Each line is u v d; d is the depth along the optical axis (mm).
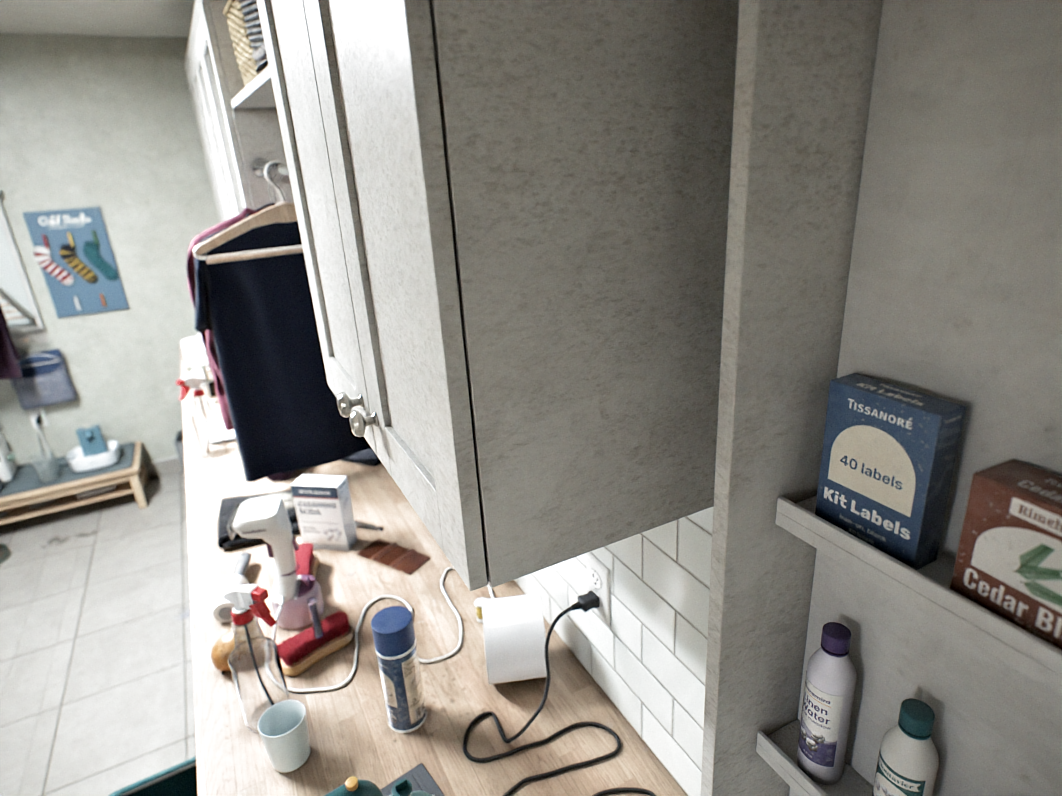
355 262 731
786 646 666
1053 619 412
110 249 3653
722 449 550
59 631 2814
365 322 753
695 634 869
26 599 3036
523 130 489
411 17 433
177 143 3664
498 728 1106
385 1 459
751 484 565
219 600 1396
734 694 649
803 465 591
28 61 3287
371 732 1119
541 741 1076
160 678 2523
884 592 580
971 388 474
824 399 577
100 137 3502
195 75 2573
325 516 1596
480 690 1190
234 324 1714
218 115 2084
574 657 1252
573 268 545
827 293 537
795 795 751
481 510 582
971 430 481
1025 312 433
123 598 2997
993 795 530
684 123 552
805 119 472
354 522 1652
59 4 2686
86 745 2258
